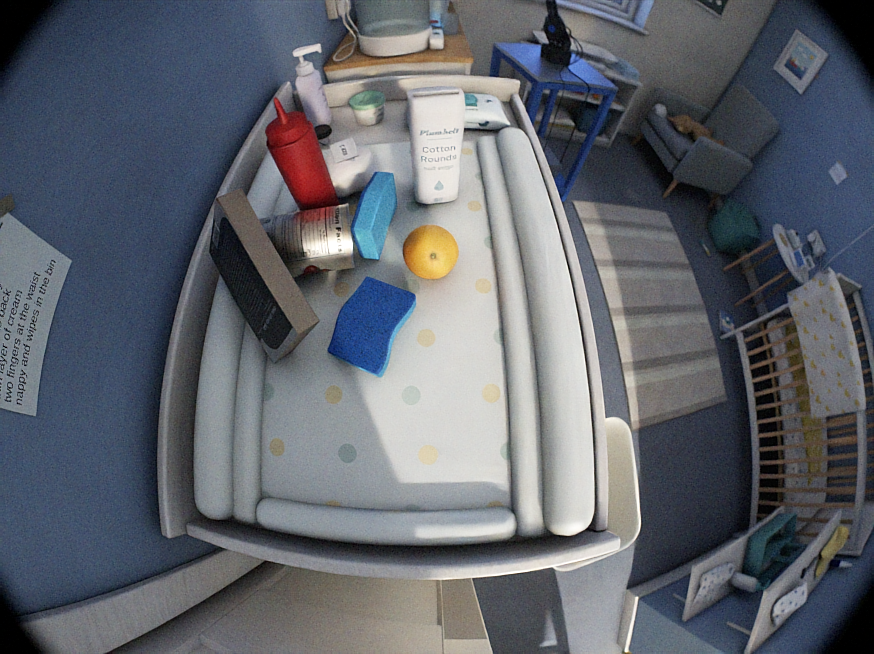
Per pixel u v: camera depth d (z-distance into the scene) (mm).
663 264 1422
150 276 255
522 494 279
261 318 280
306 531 258
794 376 754
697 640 376
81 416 145
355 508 284
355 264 381
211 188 353
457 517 271
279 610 288
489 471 302
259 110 433
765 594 252
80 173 122
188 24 171
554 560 234
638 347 1262
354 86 501
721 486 1008
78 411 142
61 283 126
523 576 952
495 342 348
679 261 1435
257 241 243
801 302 666
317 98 437
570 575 940
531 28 1171
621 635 763
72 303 142
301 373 335
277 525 258
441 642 280
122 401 205
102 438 167
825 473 424
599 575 927
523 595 920
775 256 1127
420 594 438
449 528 263
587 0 955
